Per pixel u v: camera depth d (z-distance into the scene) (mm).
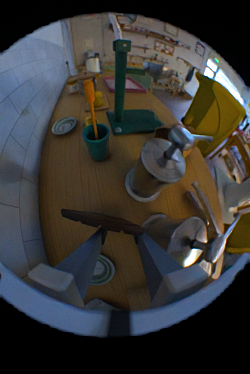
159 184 139
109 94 441
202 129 970
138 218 216
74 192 242
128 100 410
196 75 605
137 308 62
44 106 302
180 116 1808
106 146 225
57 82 419
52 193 241
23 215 157
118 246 192
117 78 175
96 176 258
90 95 121
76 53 1106
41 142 293
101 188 246
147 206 226
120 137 307
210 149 1109
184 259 76
